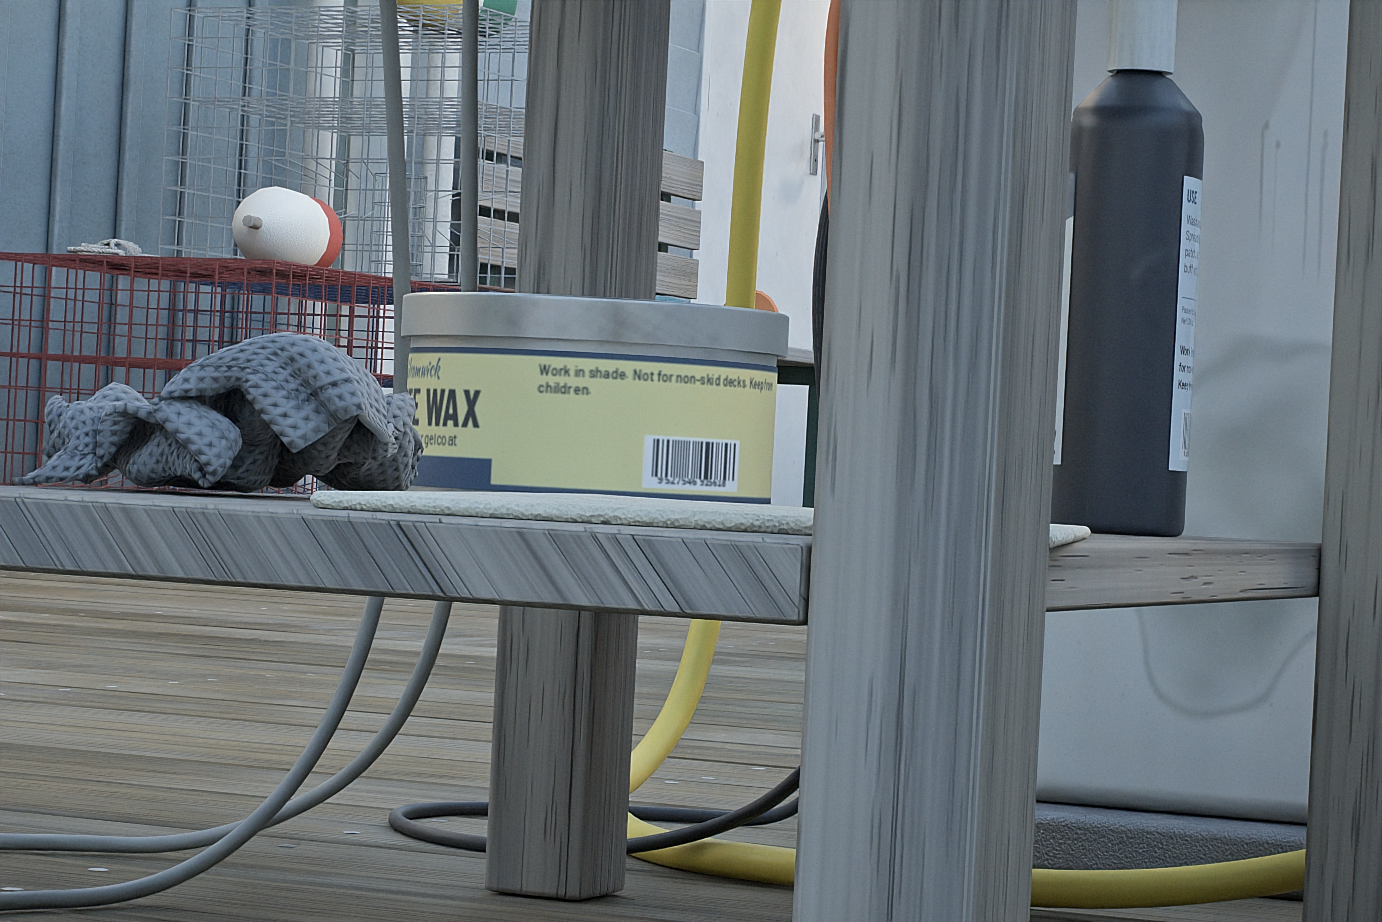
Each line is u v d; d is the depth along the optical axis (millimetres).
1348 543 1303
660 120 1455
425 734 2241
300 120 6012
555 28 1433
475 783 1917
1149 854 1580
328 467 1037
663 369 1140
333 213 5379
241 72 5679
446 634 3546
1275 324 1594
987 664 798
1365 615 1300
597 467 1135
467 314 1146
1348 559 1303
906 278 806
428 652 1478
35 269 5652
